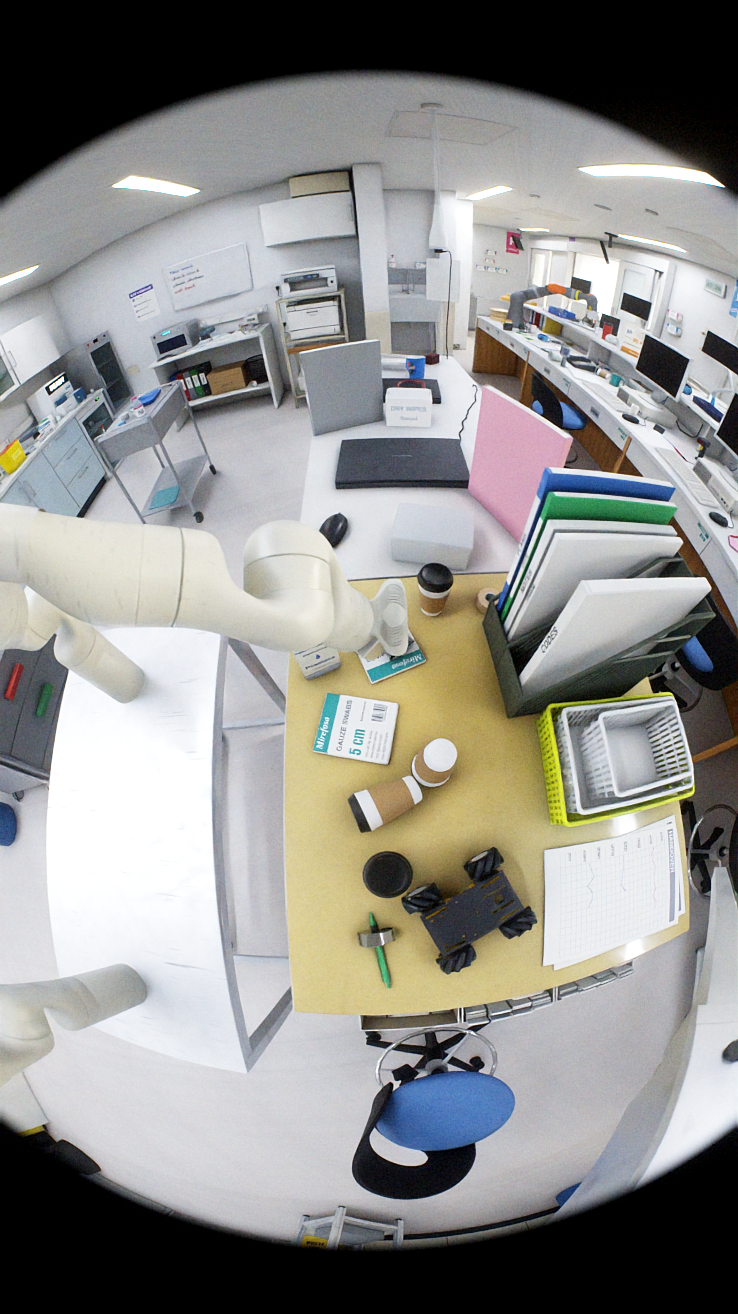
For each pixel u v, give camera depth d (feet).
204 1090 2.274
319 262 6.583
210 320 7.808
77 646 1.587
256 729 5.157
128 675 2.040
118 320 6.681
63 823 1.740
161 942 1.428
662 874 1.449
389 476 2.986
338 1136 1.907
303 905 1.597
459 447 3.205
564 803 1.554
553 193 2.922
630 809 1.495
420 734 2.006
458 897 1.445
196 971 1.358
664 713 1.700
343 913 1.573
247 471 8.327
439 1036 2.954
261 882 4.134
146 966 1.338
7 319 3.166
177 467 7.673
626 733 1.866
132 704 2.140
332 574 1.064
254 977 3.466
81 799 1.827
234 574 6.599
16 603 0.850
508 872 1.616
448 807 1.808
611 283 11.112
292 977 1.397
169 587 0.637
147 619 0.654
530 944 1.407
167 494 7.070
